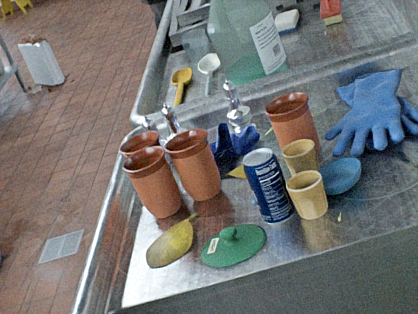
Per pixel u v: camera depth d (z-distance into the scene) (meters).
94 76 5.659
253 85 1.725
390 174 1.275
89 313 1.150
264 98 1.682
